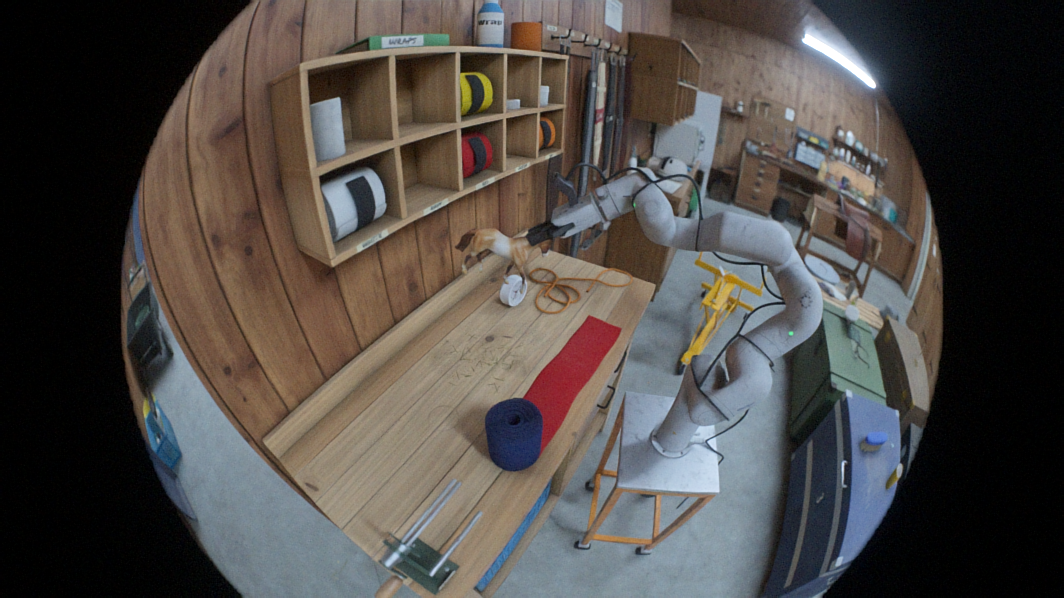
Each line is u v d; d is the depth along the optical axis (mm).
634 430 942
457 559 524
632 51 1738
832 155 3517
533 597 1063
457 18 687
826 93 3126
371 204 582
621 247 2557
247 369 545
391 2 507
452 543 550
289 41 372
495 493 646
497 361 943
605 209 726
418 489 638
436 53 560
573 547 1255
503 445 621
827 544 654
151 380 1515
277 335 604
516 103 872
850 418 989
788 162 3955
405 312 965
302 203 496
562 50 1048
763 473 1460
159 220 282
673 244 743
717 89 4248
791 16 1726
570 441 753
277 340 607
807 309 526
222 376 487
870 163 3117
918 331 2049
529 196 1366
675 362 2149
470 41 767
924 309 1927
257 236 503
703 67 4153
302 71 342
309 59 436
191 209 350
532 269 1306
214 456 1296
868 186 3416
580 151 1648
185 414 1440
